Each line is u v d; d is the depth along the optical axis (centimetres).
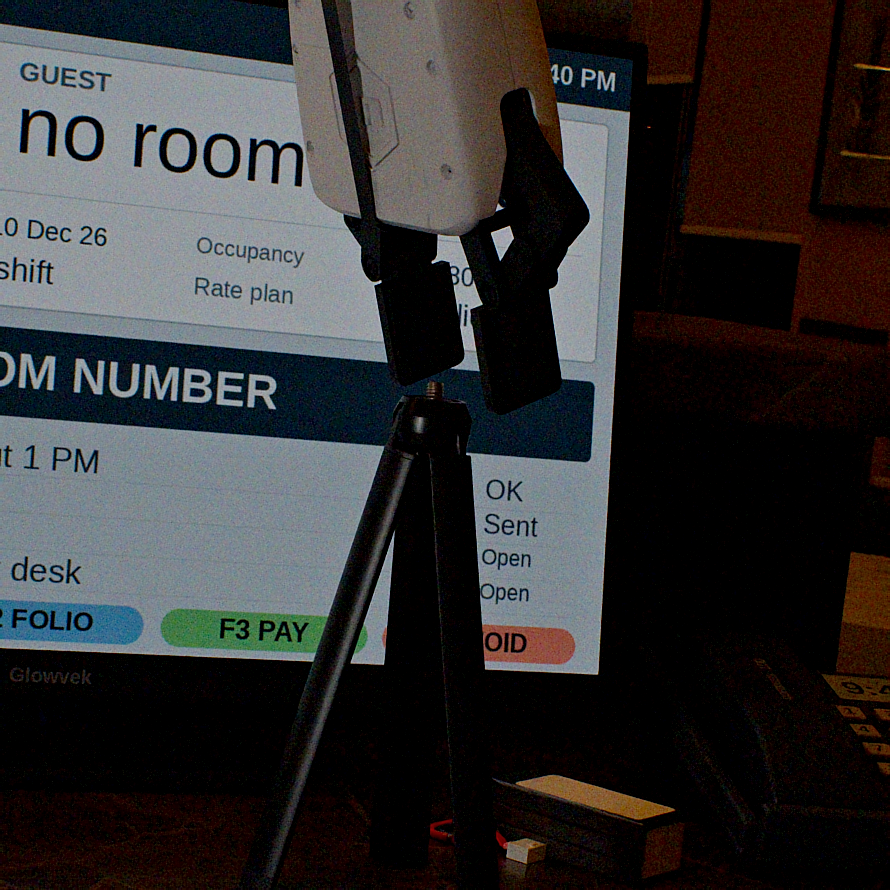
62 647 91.4
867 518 608.4
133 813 89.3
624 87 100.6
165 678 92.8
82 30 92.4
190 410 93.5
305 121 83.0
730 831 91.7
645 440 122.1
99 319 92.3
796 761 91.8
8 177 91.2
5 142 91.2
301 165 95.4
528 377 81.1
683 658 103.4
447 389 97.3
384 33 76.9
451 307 86.5
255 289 94.5
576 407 99.4
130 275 92.8
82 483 91.8
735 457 124.0
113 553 92.2
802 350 111.4
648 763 105.0
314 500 95.2
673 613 124.0
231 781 93.6
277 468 94.6
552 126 78.1
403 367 85.7
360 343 96.1
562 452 99.1
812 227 648.9
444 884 84.5
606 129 100.2
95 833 86.0
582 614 99.2
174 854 84.4
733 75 722.0
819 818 89.8
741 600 125.3
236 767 94.6
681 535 123.6
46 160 91.7
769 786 90.9
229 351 94.1
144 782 92.4
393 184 79.4
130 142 92.9
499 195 77.2
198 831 87.8
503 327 80.6
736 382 110.1
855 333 620.3
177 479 93.2
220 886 81.1
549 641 98.6
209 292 93.9
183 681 93.1
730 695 96.5
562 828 89.0
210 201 94.0
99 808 89.5
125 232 92.7
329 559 95.3
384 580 96.1
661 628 123.9
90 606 91.8
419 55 75.9
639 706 121.5
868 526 606.7
